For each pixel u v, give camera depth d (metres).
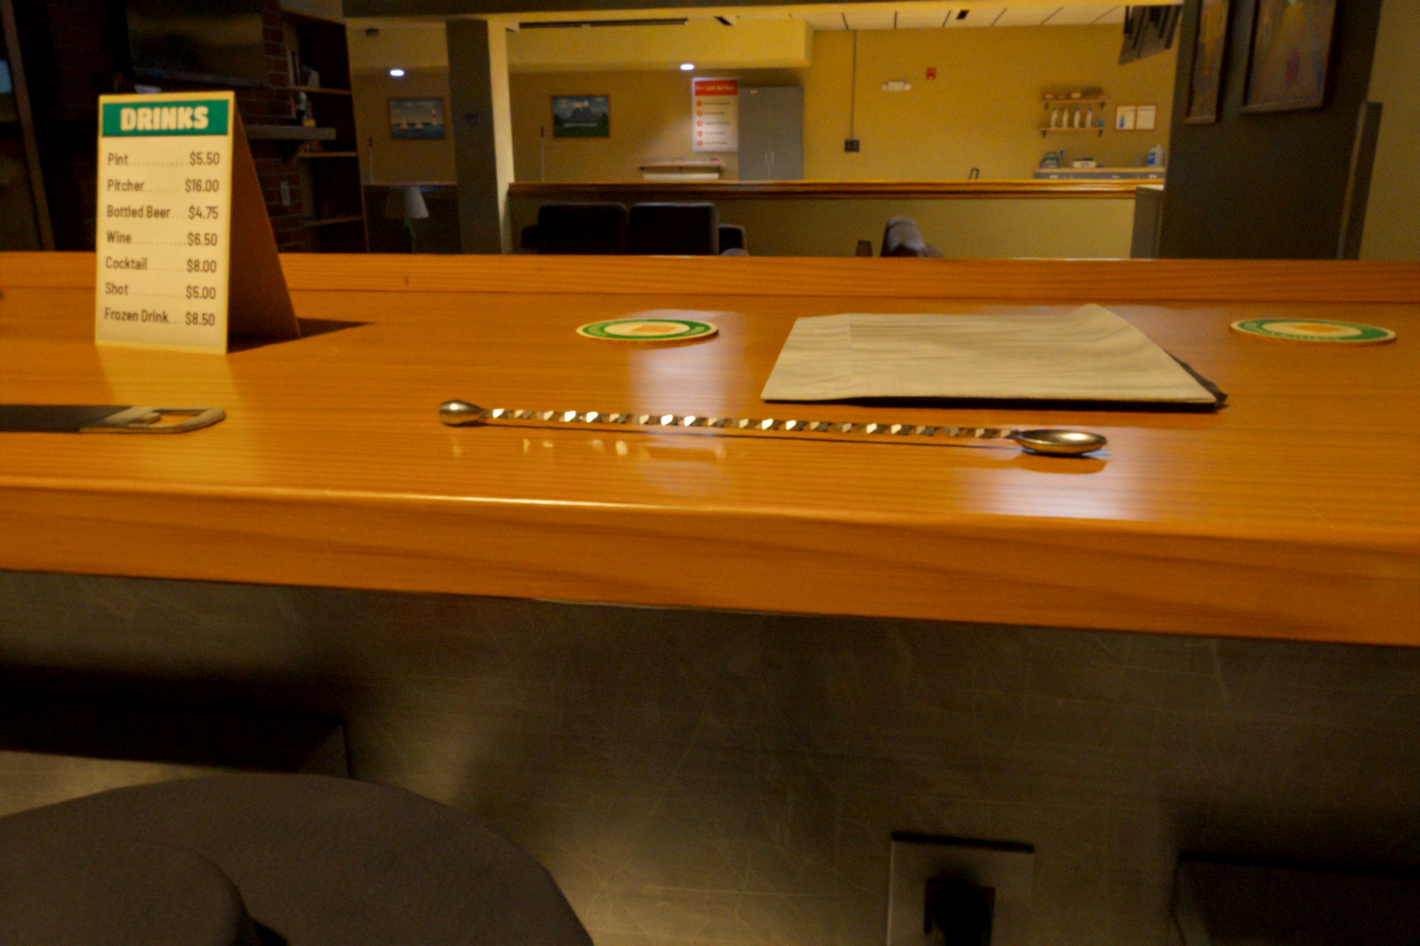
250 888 0.185
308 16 5.808
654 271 0.915
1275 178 3.908
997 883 0.536
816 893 0.560
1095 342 0.613
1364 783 0.498
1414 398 0.514
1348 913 0.480
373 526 0.390
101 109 0.674
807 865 0.556
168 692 0.586
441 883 0.188
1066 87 14.075
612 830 0.568
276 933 0.174
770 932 0.571
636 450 0.437
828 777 0.539
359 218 6.443
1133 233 6.620
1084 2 8.395
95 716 0.577
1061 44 13.943
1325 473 0.398
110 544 0.409
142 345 0.673
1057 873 0.535
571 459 0.425
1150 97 13.958
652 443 0.447
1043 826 0.529
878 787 0.537
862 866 0.551
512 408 0.509
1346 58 3.339
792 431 0.464
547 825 0.573
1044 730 0.515
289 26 6.109
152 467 0.419
